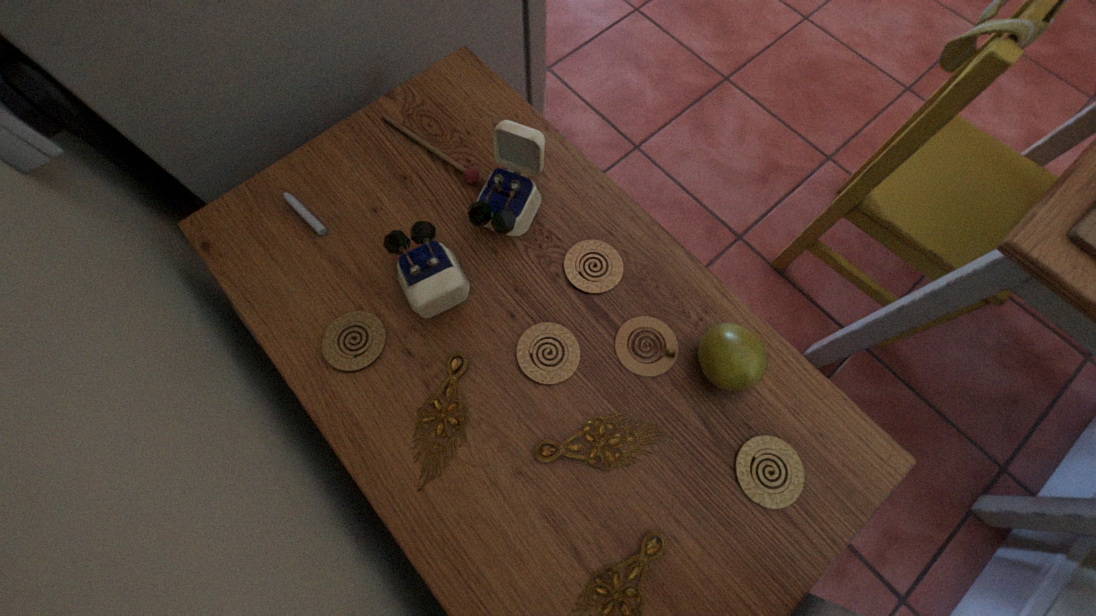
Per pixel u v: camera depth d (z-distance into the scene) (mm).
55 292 331
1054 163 1115
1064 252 500
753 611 412
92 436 266
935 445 895
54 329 302
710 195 1082
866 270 1018
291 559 349
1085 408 919
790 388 479
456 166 557
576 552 428
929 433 902
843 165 1111
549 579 420
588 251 527
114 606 207
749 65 1215
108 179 588
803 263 1024
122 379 327
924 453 890
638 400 475
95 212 484
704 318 505
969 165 788
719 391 478
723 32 1255
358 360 483
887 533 843
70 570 202
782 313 984
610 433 463
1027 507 760
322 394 476
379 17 632
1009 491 867
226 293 513
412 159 573
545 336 493
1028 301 556
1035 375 942
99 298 375
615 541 431
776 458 452
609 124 1152
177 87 530
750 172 1104
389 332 498
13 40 418
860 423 468
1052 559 744
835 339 845
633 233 539
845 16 1276
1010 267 536
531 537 432
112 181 595
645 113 1162
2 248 315
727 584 419
